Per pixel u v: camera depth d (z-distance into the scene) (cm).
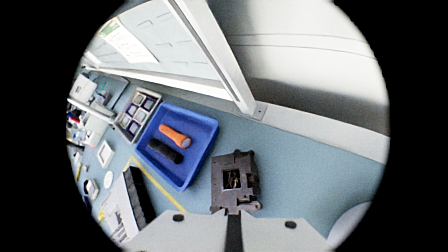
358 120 33.9
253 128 32.4
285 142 28.3
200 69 29.0
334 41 20.3
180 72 35.5
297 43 24.5
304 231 6.0
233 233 5.7
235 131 34.1
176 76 37.2
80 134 84.1
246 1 21.5
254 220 7.3
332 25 18.2
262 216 24.6
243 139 32.3
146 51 32.3
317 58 25.1
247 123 33.6
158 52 30.5
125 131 54.1
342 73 24.8
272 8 20.7
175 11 14.3
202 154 31.1
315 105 38.6
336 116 37.8
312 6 17.3
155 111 49.0
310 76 30.1
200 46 18.5
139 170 41.6
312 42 22.7
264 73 37.2
